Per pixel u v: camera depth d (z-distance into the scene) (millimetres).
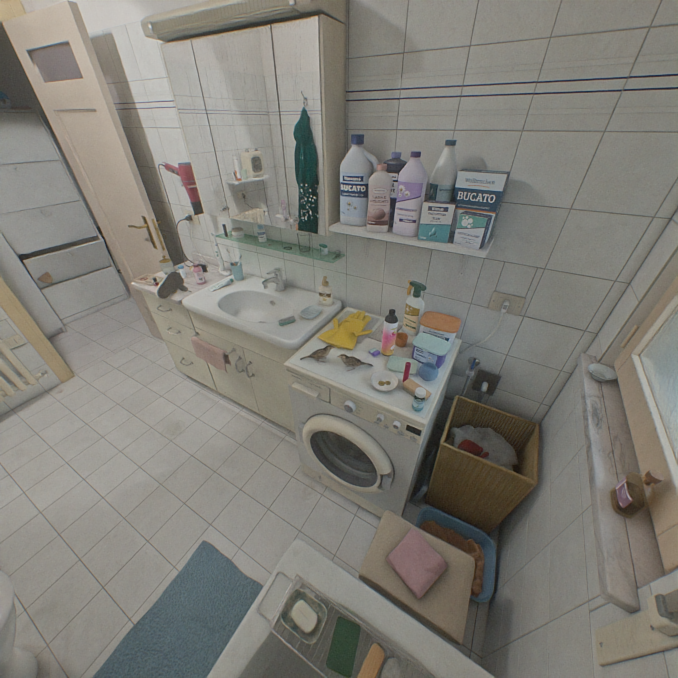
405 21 905
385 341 1185
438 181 996
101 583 1300
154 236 1918
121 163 1695
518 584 1014
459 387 1521
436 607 861
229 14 950
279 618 797
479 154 982
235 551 1396
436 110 979
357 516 1519
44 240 2650
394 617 796
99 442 1874
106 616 1214
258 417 2028
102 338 2777
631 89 755
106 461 1769
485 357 1358
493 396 1445
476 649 1134
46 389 2230
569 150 870
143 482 1665
